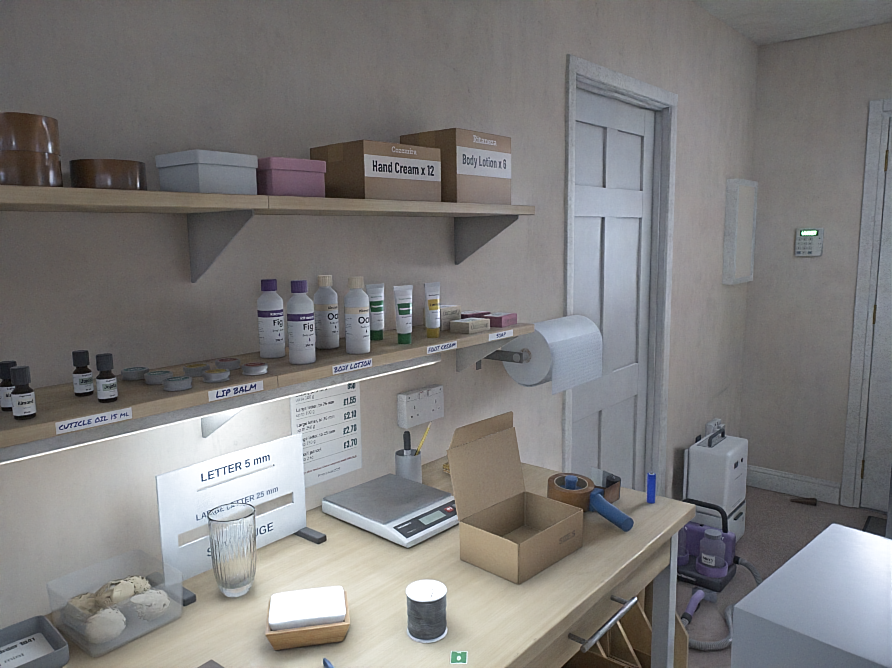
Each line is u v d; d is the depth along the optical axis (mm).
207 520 1224
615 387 2809
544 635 1042
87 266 1125
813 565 1287
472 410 1971
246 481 1283
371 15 1553
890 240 3392
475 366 1965
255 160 1139
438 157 1449
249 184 1137
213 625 1078
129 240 1174
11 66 1019
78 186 981
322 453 1546
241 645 1024
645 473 3108
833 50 3452
